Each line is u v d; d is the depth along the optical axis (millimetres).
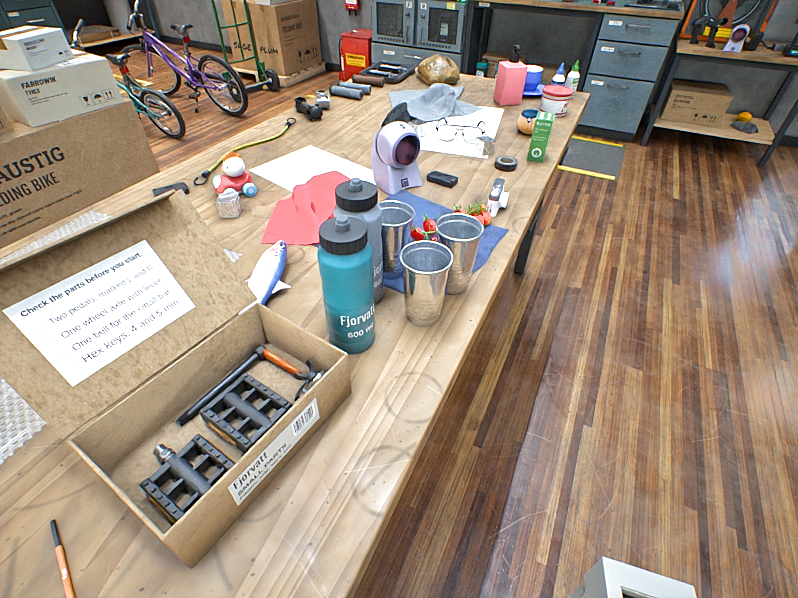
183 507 458
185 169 1101
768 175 3058
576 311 1968
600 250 2333
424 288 633
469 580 1166
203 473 506
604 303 2012
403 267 631
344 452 534
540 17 3675
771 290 2108
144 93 3098
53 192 1988
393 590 1145
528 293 2055
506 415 1551
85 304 473
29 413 567
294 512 480
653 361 1755
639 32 3002
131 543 454
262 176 1081
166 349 523
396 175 1019
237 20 4173
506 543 1236
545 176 1113
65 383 453
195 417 562
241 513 476
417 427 562
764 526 1288
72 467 514
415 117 1355
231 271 591
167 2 5271
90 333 473
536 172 1130
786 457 1454
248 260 822
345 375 562
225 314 578
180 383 548
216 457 496
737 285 2132
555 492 1348
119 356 489
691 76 3465
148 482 472
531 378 1677
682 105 3262
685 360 1763
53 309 454
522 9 3241
